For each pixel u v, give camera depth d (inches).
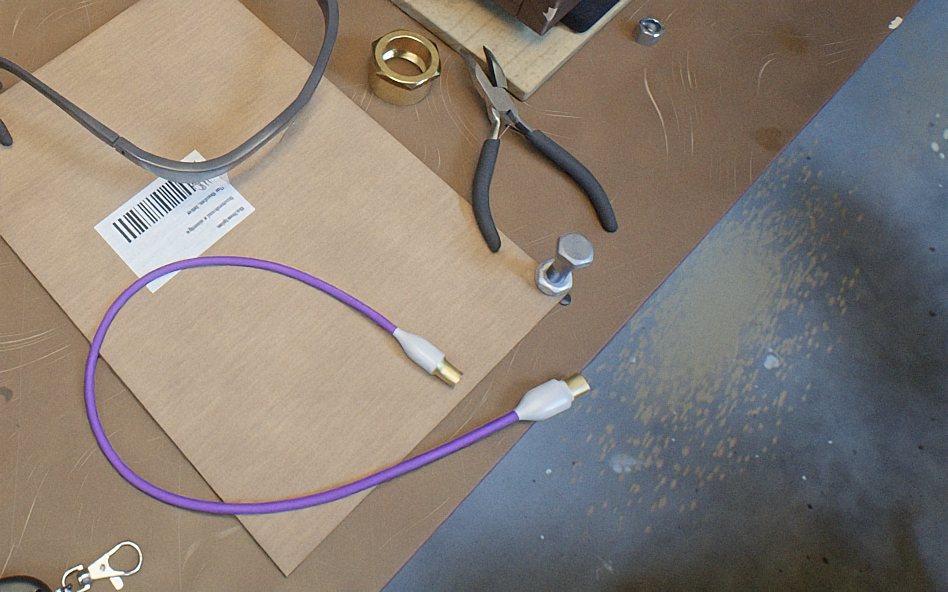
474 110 25.46
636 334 56.38
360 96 25.70
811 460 52.61
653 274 23.01
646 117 25.32
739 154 24.73
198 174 22.54
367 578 19.58
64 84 25.75
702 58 26.31
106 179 24.24
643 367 55.35
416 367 21.69
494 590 49.32
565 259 21.24
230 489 20.34
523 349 22.07
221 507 19.99
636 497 51.65
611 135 25.04
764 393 54.54
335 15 24.79
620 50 26.46
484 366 21.70
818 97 25.63
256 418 21.12
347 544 19.92
